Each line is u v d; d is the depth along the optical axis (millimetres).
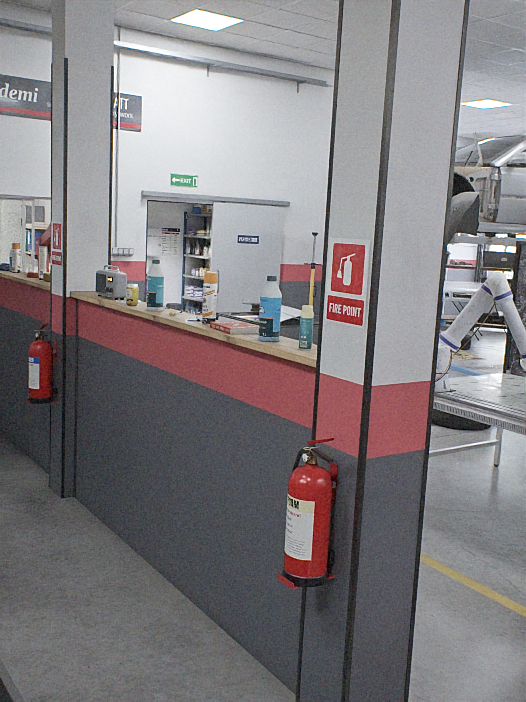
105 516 4518
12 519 4540
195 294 13304
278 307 3052
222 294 10159
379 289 2386
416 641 3408
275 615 3063
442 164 2450
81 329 4705
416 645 3375
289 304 10861
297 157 10539
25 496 4921
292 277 10816
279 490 2999
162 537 3891
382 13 2291
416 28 2301
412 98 2336
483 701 2998
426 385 2572
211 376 3402
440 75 2385
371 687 2657
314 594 2706
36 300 5408
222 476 3362
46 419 5346
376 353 2422
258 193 10280
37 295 5384
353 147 2425
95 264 4788
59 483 4933
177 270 13588
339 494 2563
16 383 5908
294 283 10852
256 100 10037
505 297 4821
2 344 6183
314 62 10209
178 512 3730
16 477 5269
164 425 3815
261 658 3164
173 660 3163
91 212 4721
